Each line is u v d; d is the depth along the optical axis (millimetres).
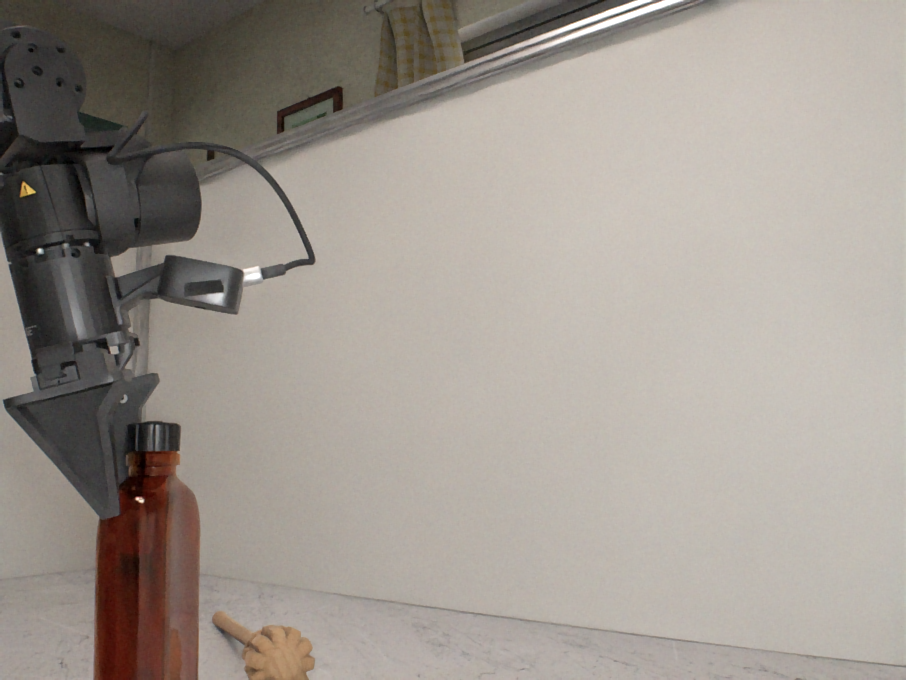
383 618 949
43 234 459
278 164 1282
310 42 2351
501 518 960
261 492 1232
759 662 720
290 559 1178
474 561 978
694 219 847
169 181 506
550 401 934
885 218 732
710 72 851
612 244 904
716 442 810
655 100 888
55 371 404
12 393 1286
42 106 455
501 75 1023
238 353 1299
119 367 486
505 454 965
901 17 737
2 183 458
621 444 874
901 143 729
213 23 2644
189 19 2614
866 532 717
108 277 478
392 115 1136
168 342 1425
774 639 756
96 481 445
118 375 421
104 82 2597
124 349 487
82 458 442
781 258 788
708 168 843
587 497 893
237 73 2565
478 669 721
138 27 2653
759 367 791
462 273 1032
